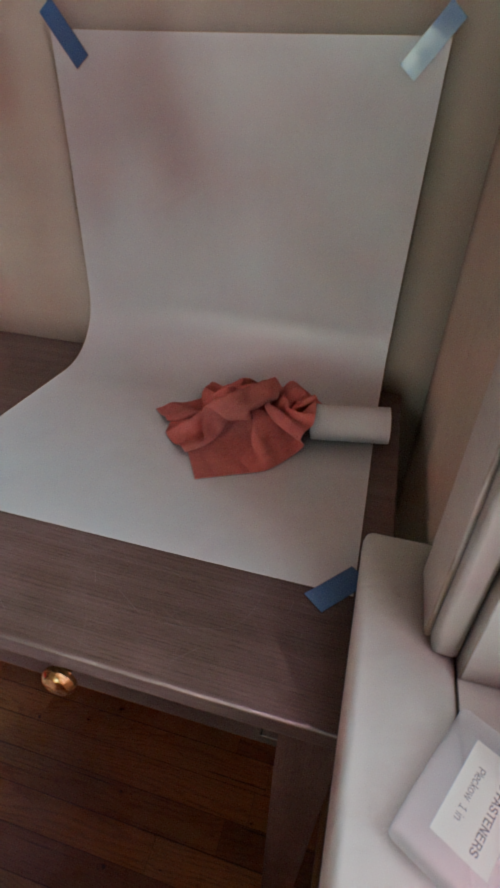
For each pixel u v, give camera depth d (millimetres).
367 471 595
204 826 898
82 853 859
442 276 674
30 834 879
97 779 954
